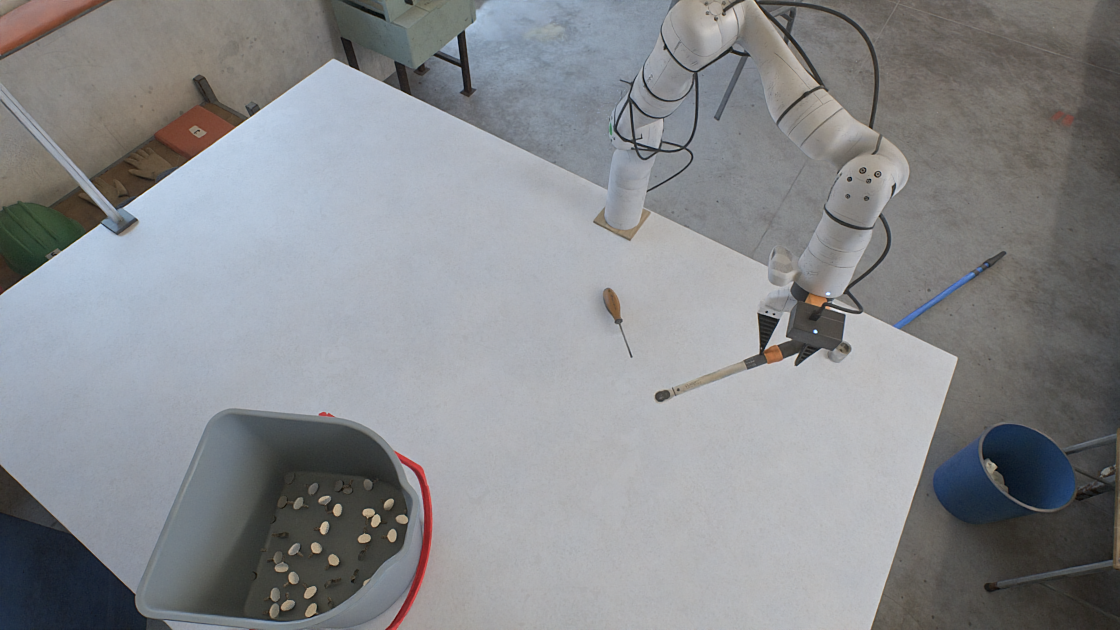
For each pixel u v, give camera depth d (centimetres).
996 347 228.0
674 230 147.8
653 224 148.7
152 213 148.5
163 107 217.3
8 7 166.6
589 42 329.0
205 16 214.7
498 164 159.3
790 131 78.3
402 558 81.8
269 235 145.2
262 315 132.9
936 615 178.0
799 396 124.1
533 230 147.2
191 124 217.6
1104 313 237.0
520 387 124.3
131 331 130.3
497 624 100.7
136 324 131.2
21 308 133.1
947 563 185.9
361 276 139.0
